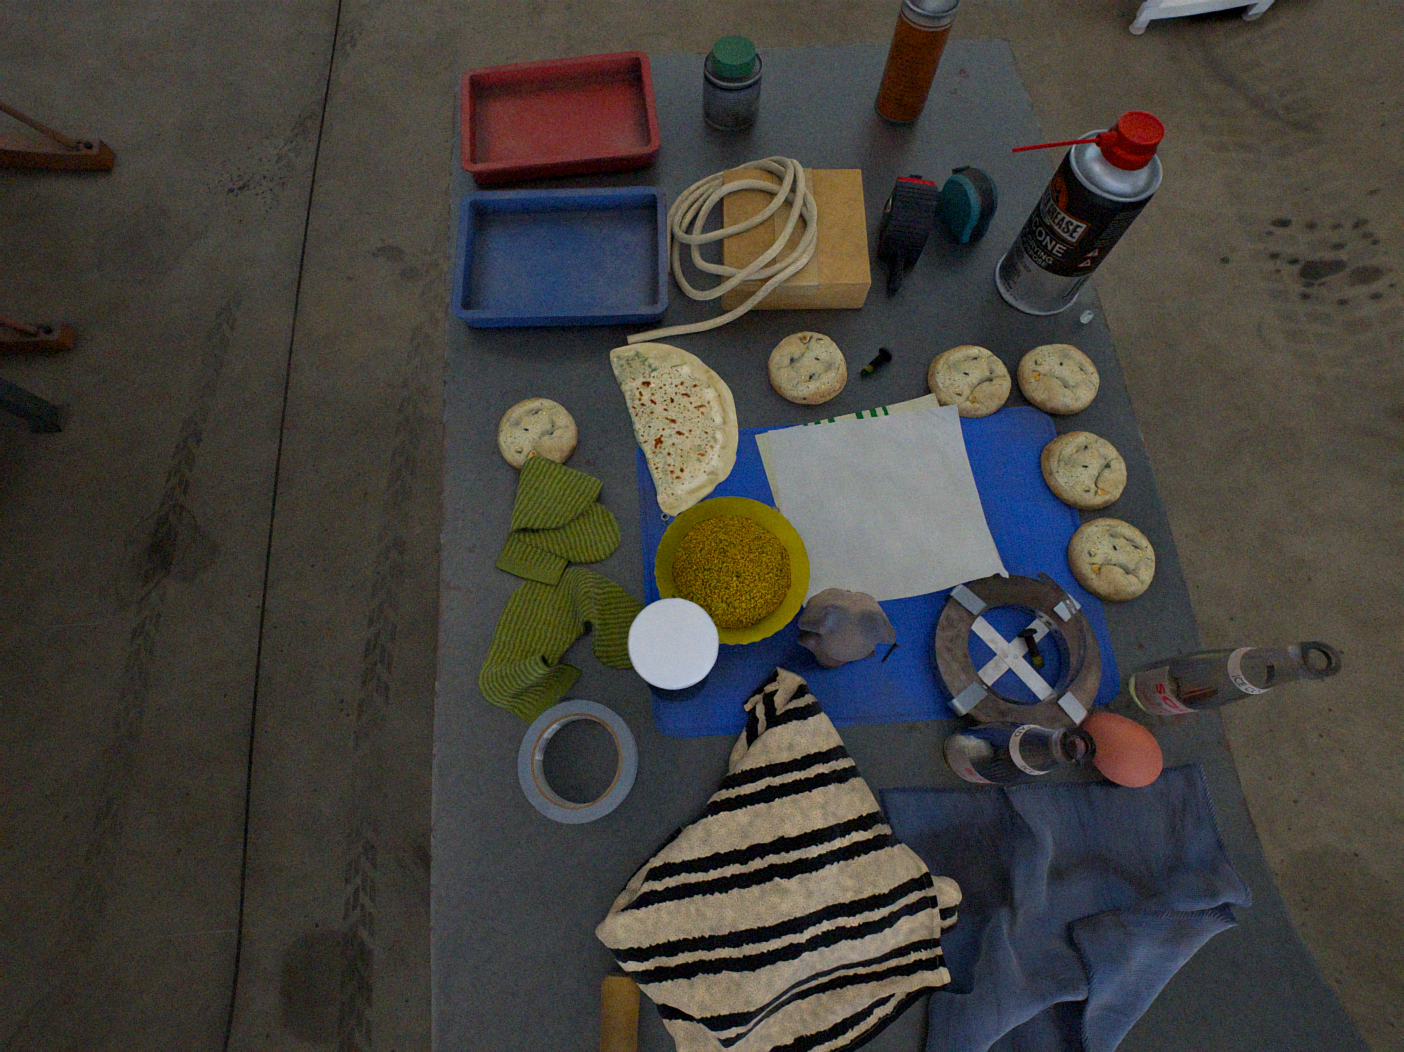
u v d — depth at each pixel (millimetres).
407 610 1659
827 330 885
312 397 1839
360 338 1892
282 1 2317
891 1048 645
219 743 1570
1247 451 1752
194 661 1629
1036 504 807
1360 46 2138
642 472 827
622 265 916
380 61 2218
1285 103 2098
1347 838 1475
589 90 1011
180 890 1474
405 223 2009
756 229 874
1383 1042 1383
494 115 999
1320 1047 648
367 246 1986
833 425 840
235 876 1482
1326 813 1489
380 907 1462
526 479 800
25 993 1431
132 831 1512
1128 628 763
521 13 2272
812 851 651
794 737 696
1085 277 826
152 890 1475
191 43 2260
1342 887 1449
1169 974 635
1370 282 1899
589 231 933
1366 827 1483
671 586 707
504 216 941
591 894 691
